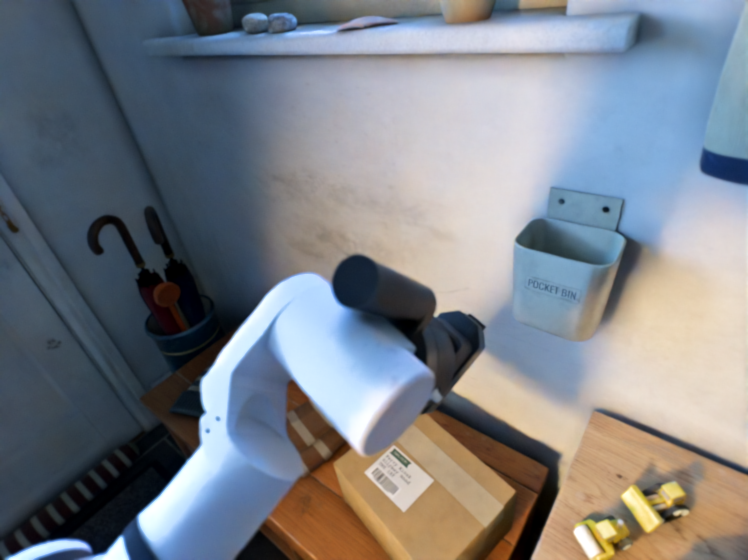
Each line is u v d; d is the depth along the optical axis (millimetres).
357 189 816
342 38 605
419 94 628
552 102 522
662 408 656
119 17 1003
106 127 1241
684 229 506
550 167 565
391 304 271
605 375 689
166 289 1234
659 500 562
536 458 915
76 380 1373
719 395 588
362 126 726
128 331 1463
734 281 502
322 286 297
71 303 1285
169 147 1193
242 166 1018
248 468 257
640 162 497
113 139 1263
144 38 986
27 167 1124
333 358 254
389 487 736
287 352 273
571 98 506
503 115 567
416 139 673
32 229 1155
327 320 270
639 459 635
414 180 719
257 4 841
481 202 660
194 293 1299
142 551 254
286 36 670
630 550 542
